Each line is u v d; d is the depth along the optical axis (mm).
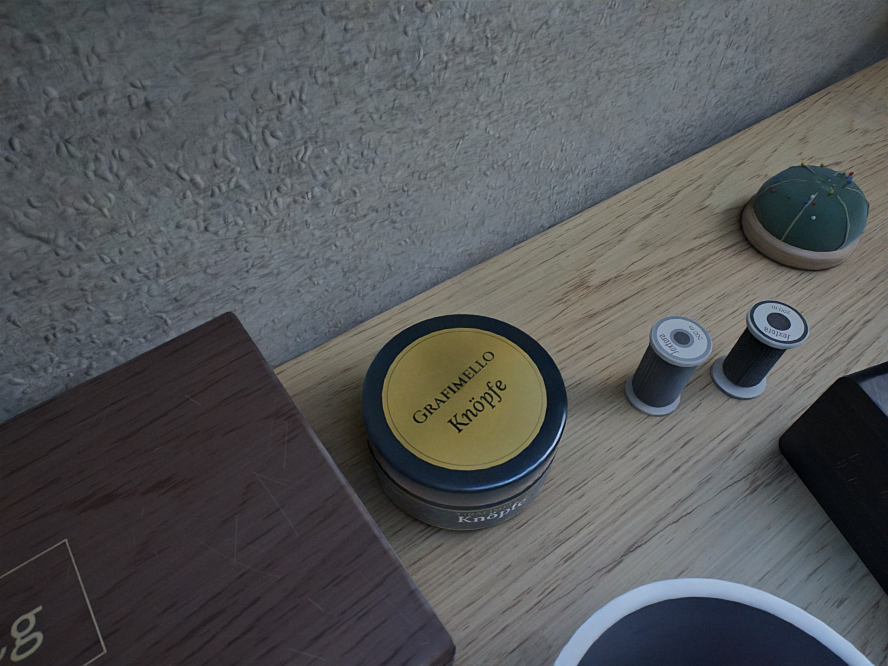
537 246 402
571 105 372
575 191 442
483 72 312
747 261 395
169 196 256
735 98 487
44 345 270
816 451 287
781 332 294
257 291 324
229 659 164
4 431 205
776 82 509
